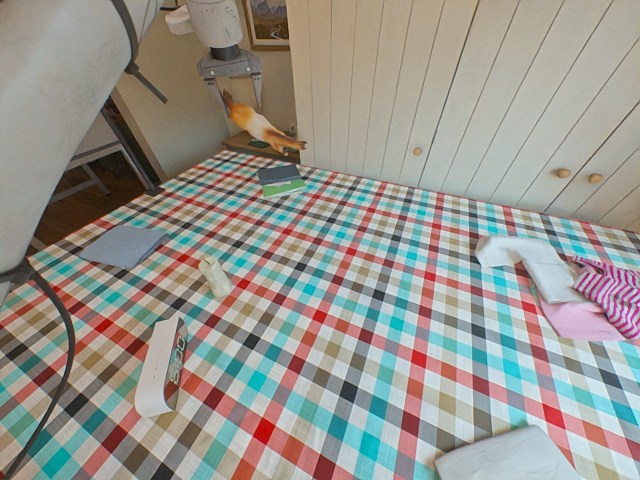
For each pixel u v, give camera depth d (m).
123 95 1.349
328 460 0.374
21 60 0.071
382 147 1.048
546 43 0.656
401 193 0.948
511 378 0.455
